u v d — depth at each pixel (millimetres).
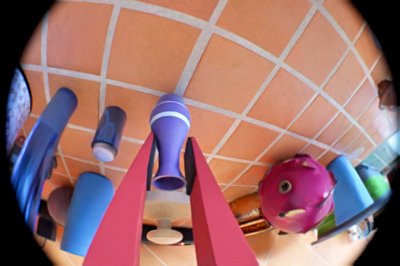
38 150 62
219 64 103
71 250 97
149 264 371
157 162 170
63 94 91
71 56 81
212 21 83
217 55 98
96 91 104
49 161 70
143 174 64
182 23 82
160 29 83
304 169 154
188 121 103
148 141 87
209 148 163
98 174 174
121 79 102
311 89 122
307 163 152
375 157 292
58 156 148
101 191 163
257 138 160
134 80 104
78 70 89
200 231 56
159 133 92
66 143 135
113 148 99
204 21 83
